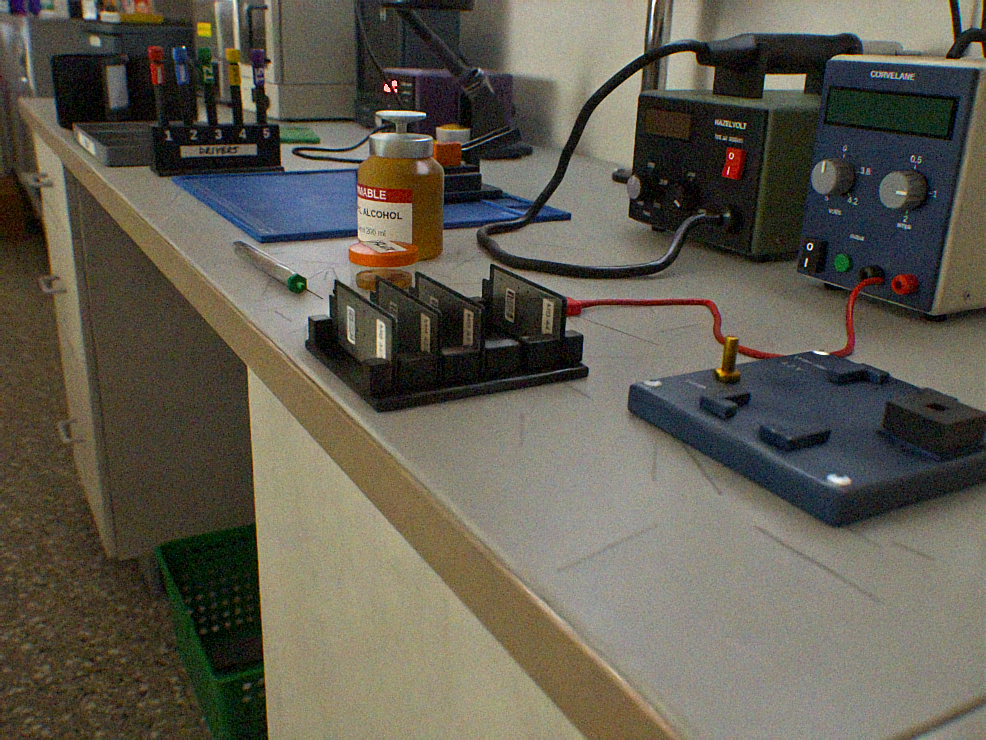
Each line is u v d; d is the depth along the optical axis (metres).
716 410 0.387
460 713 0.400
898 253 0.569
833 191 0.587
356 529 0.485
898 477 0.338
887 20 0.845
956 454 0.357
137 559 1.893
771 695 0.245
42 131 1.454
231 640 1.652
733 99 0.696
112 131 1.190
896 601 0.288
